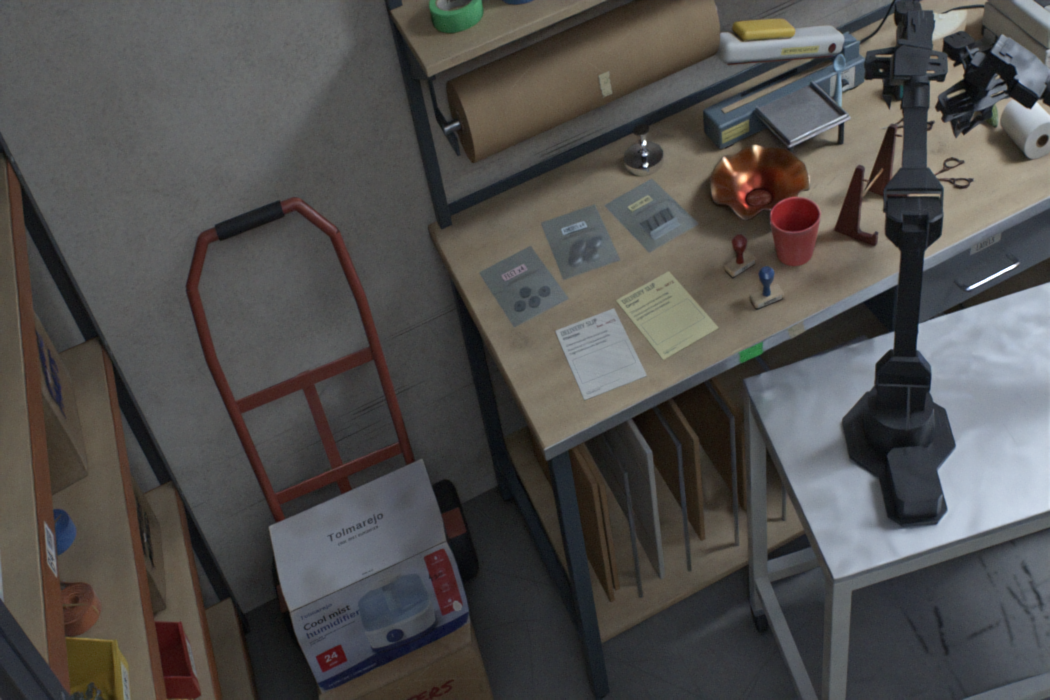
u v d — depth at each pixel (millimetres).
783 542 2826
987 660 2752
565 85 2404
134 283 2526
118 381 2612
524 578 3136
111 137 2328
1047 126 2468
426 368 3007
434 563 2559
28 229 2332
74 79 2236
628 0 2650
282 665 3090
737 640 2900
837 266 2406
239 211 2534
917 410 2153
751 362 3227
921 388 2116
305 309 2748
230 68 2350
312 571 2545
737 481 2869
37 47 2177
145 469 2813
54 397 2198
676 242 2546
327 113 2492
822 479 2190
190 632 2509
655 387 2272
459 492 3318
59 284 2425
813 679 2796
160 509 2764
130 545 2105
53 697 1354
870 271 2379
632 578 2826
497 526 3269
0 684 1290
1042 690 2464
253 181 2509
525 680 2930
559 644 2981
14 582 1498
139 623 1984
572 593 2849
